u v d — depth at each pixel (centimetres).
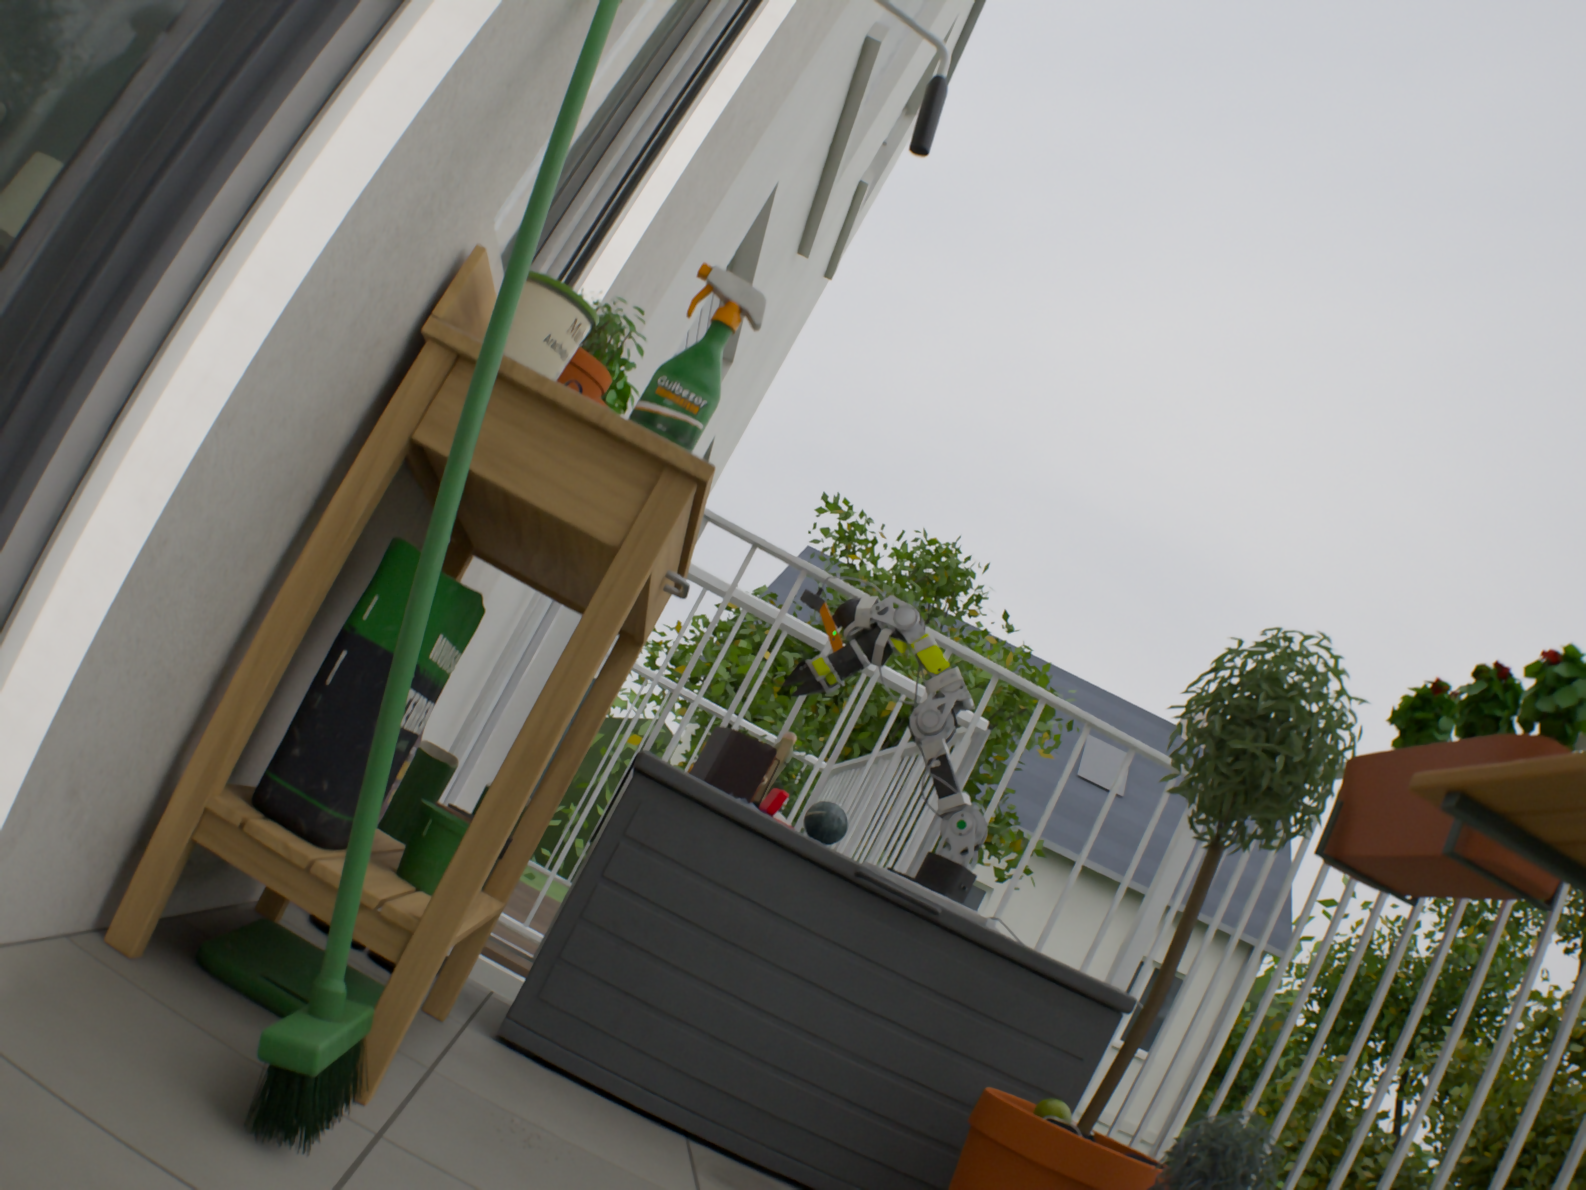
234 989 146.2
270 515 133.2
